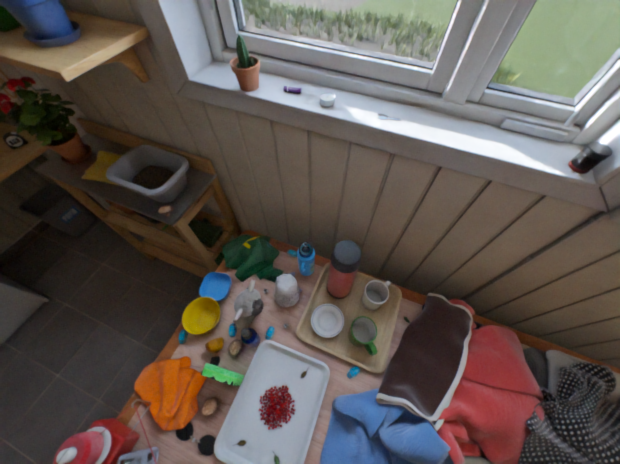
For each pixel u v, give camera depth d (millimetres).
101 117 1074
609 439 608
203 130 881
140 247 1646
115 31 625
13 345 1484
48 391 1365
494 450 625
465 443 652
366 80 659
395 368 746
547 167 534
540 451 614
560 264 732
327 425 726
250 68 622
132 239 1570
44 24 548
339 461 665
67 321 1559
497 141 577
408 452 590
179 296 1649
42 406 1330
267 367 801
